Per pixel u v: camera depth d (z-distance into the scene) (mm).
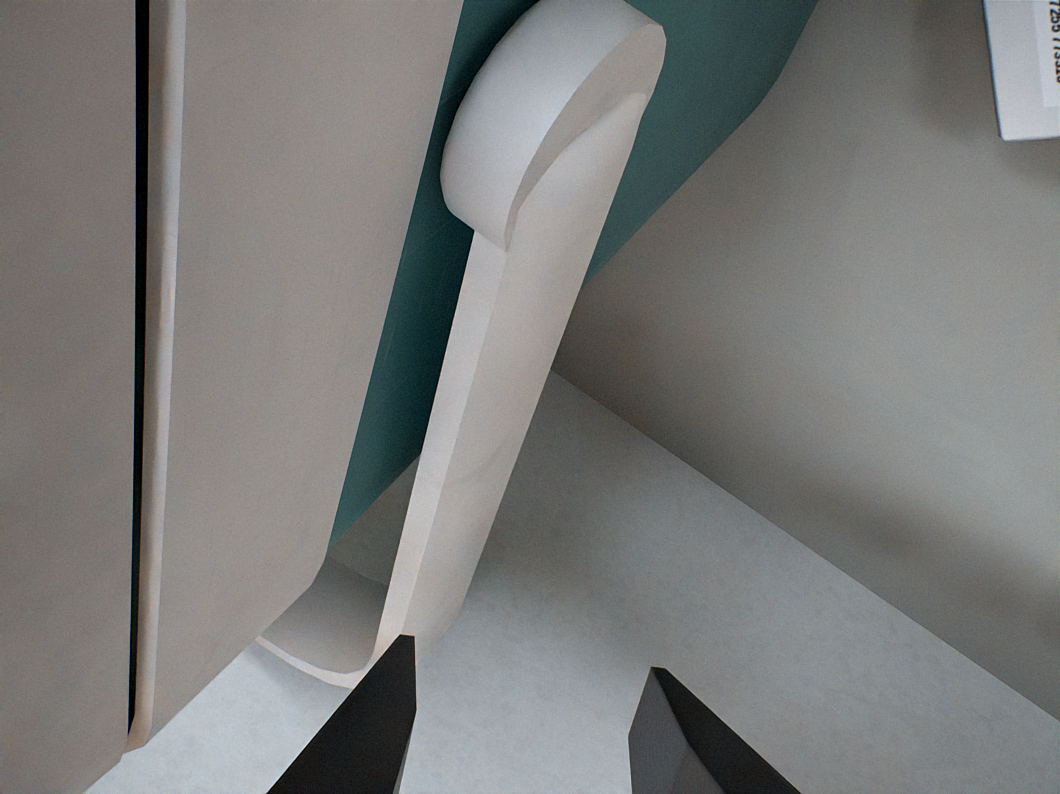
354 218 113
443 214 137
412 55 103
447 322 165
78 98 73
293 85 90
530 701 307
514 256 127
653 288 336
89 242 82
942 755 324
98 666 132
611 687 315
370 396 155
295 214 103
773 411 336
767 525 360
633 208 224
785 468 345
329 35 90
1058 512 300
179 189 86
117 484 108
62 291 83
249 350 112
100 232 82
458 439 158
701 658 326
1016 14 190
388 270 128
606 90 121
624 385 365
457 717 300
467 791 289
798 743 317
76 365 91
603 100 122
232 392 114
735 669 326
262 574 157
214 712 288
